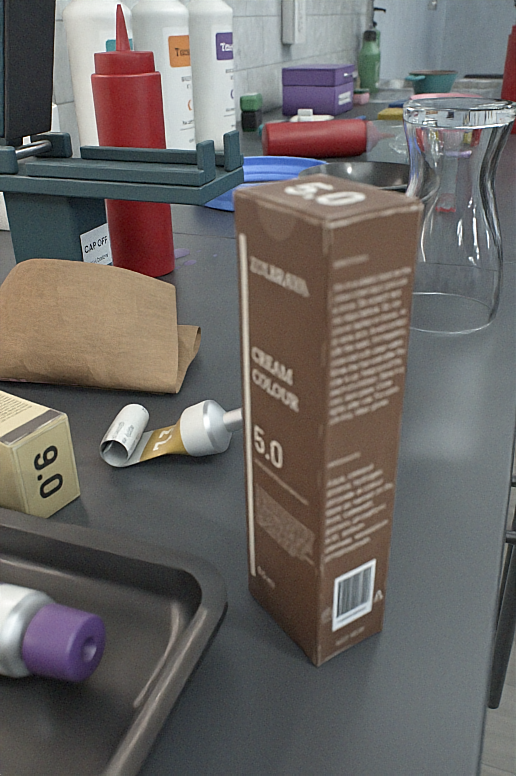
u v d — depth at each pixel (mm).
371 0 2143
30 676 236
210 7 1073
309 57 1889
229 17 1096
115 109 541
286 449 215
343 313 183
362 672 239
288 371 202
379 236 178
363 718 223
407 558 288
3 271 635
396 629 255
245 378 226
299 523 221
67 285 404
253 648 249
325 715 225
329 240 170
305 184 202
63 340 406
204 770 209
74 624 219
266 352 209
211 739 218
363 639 252
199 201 430
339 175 731
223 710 227
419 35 3386
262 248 196
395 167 720
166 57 969
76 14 814
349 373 192
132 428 354
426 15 3481
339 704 228
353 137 1076
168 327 420
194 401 411
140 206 576
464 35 4027
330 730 220
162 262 605
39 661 218
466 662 242
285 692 233
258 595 266
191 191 429
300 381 198
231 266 633
